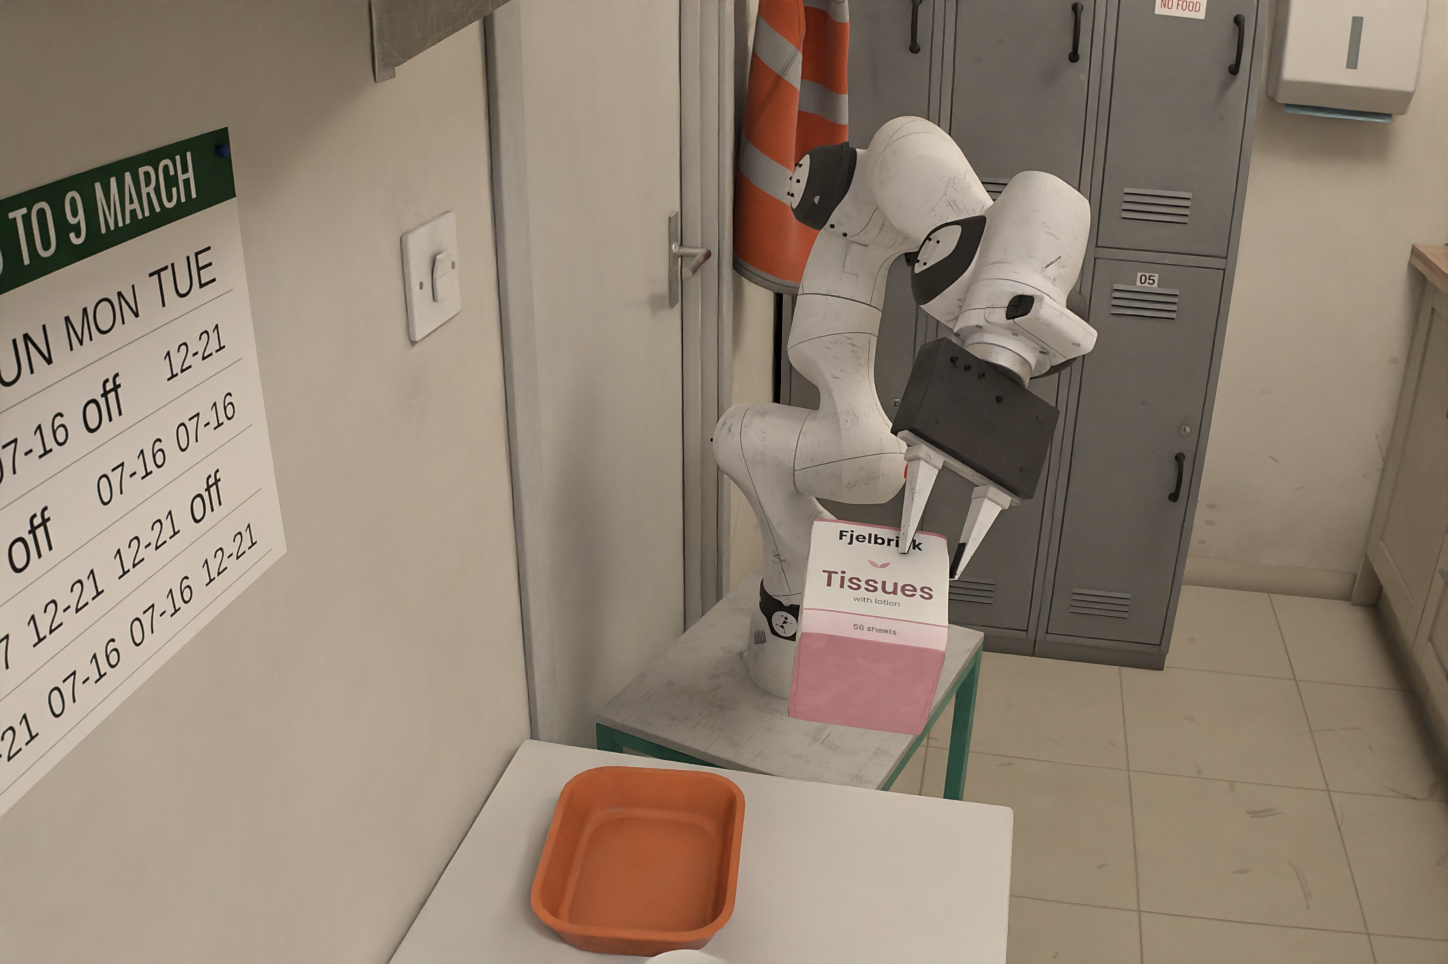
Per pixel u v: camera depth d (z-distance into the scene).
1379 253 2.588
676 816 1.168
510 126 1.084
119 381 0.629
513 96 1.082
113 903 0.656
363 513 0.920
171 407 0.676
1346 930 1.942
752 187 2.003
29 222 0.549
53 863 0.604
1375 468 2.788
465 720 1.154
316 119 0.793
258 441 0.768
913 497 0.999
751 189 2.005
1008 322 1.003
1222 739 2.447
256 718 0.796
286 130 0.760
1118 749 2.430
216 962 0.763
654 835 1.146
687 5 1.834
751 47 2.098
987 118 2.283
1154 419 2.444
